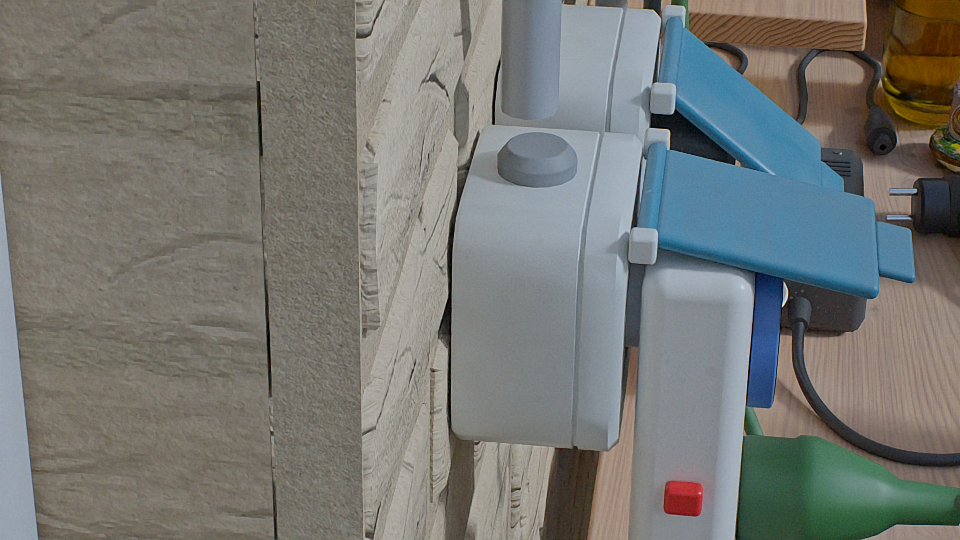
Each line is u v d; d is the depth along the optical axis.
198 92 0.502
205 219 0.518
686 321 0.669
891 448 1.195
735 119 0.776
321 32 0.491
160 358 0.538
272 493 0.554
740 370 0.678
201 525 0.561
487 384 0.683
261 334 0.531
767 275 0.682
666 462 0.695
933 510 0.726
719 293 0.664
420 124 0.588
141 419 0.548
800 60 1.661
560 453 1.303
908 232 0.699
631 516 0.712
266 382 0.538
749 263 0.664
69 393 0.547
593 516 1.149
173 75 0.501
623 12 0.807
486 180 0.685
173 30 0.496
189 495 0.557
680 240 0.664
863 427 1.225
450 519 0.741
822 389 1.259
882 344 1.303
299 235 0.517
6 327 0.527
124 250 0.525
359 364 0.532
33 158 0.516
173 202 0.517
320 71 0.496
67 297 0.533
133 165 0.514
